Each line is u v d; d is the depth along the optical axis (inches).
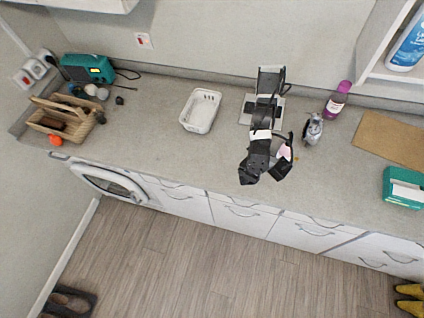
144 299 64.33
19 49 45.79
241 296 63.20
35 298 62.63
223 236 71.25
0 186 47.84
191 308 62.59
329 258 66.29
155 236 72.56
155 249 70.66
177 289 65.02
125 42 50.96
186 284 65.49
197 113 48.56
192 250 69.85
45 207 59.34
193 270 67.15
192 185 41.42
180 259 68.83
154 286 65.75
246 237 70.66
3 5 41.93
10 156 48.43
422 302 51.78
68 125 49.05
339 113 46.30
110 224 75.33
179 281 65.98
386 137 42.73
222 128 46.38
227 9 38.82
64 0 31.33
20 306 58.75
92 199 76.26
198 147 44.59
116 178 52.60
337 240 48.04
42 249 61.26
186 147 44.77
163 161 43.60
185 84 53.05
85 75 52.36
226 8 38.72
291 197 38.64
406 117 44.79
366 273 63.87
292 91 48.65
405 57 28.26
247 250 68.84
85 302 63.58
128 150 45.32
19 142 49.31
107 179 54.02
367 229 36.25
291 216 43.38
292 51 41.93
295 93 48.87
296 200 38.34
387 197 36.10
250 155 24.92
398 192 35.70
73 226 70.44
